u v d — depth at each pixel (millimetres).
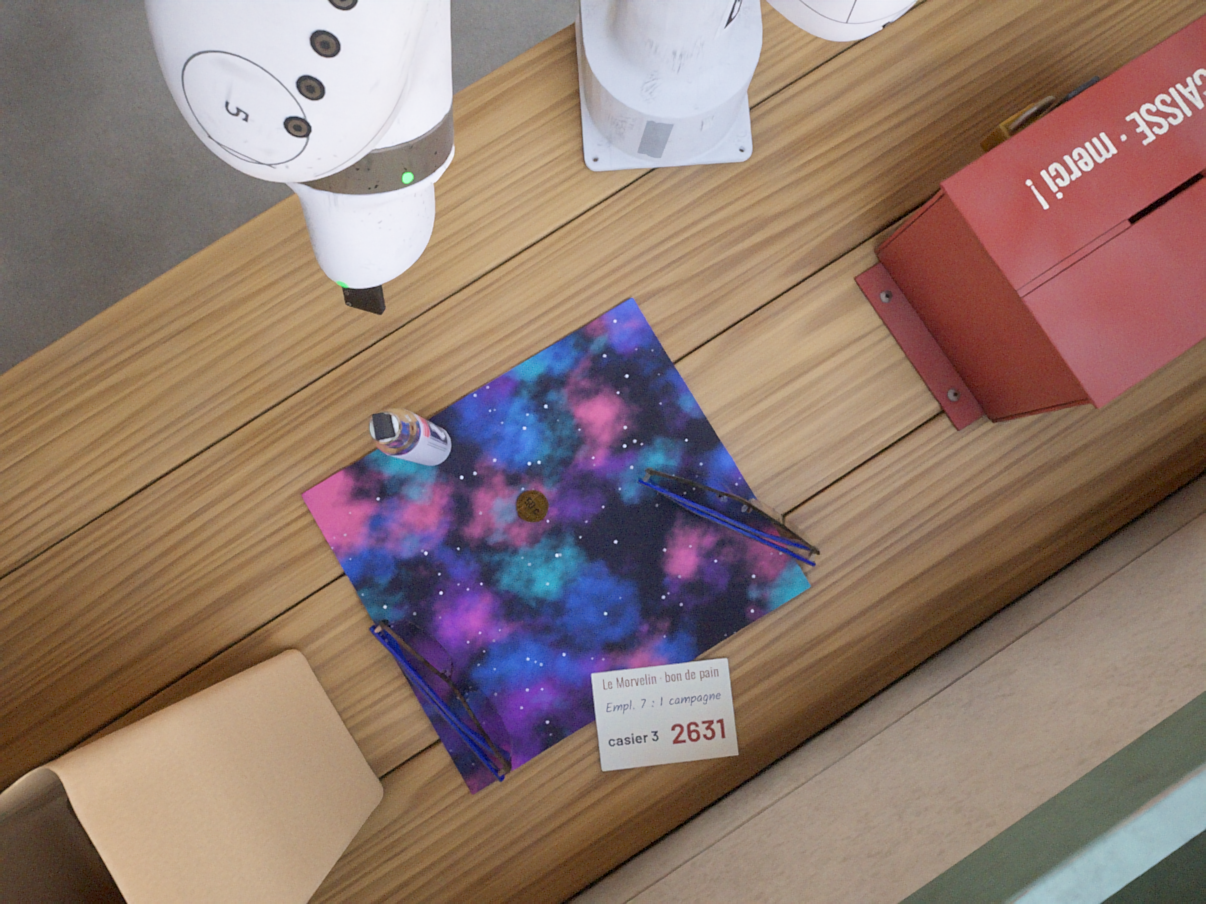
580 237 589
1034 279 458
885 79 598
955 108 596
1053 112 466
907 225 525
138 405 579
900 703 532
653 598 562
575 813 553
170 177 1522
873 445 574
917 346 576
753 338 581
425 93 284
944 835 376
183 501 573
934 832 383
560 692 557
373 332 583
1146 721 365
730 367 580
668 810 552
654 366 576
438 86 290
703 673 557
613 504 568
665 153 571
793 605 564
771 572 563
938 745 454
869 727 527
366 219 316
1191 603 432
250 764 424
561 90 599
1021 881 303
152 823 334
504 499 569
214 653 564
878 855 393
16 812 436
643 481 545
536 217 590
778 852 450
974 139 594
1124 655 425
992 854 326
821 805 470
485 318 584
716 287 585
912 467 573
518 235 589
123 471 575
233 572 568
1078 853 300
